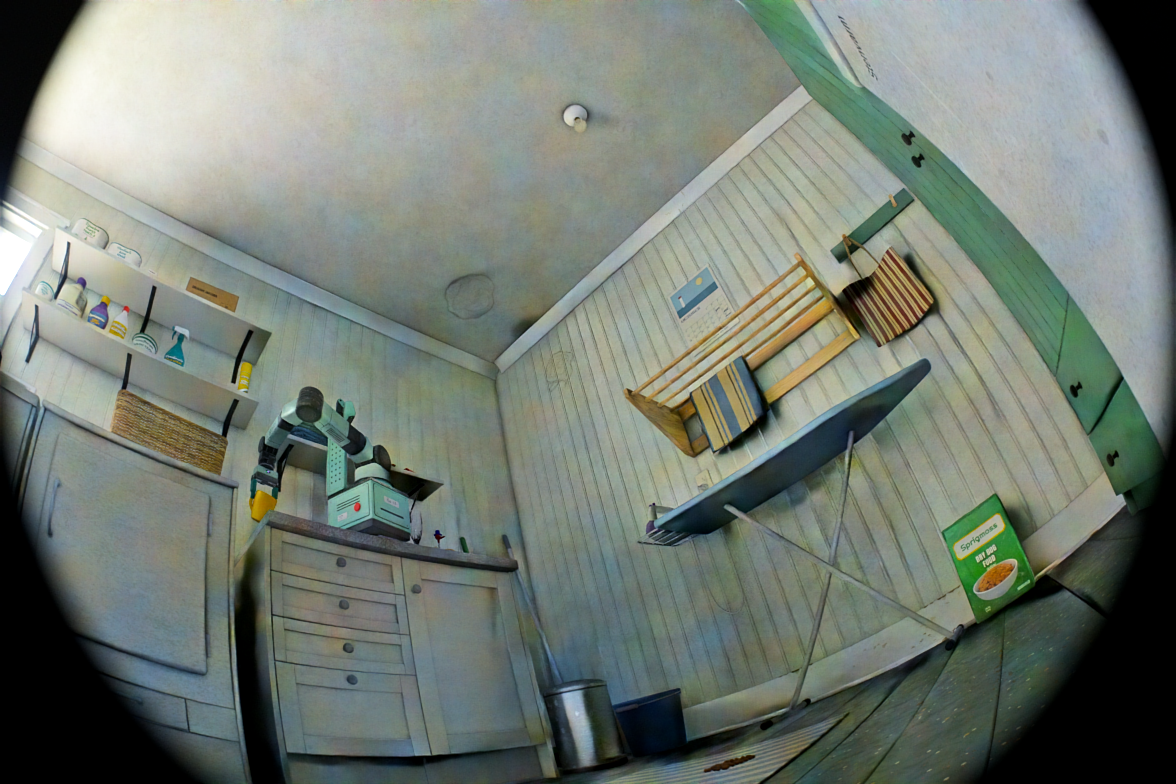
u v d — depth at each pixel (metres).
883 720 0.646
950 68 0.347
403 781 1.133
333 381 2.643
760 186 2.649
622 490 2.595
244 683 1.231
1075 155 0.231
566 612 2.531
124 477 0.943
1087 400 0.804
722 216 2.768
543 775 1.464
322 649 1.251
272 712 0.992
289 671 1.115
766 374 2.271
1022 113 0.275
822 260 2.251
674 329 2.736
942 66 0.360
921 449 1.661
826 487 1.888
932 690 0.660
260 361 2.338
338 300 2.945
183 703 0.717
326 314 2.874
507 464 3.261
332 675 1.207
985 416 1.511
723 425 2.208
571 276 3.266
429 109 2.291
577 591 2.539
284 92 2.001
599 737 1.531
